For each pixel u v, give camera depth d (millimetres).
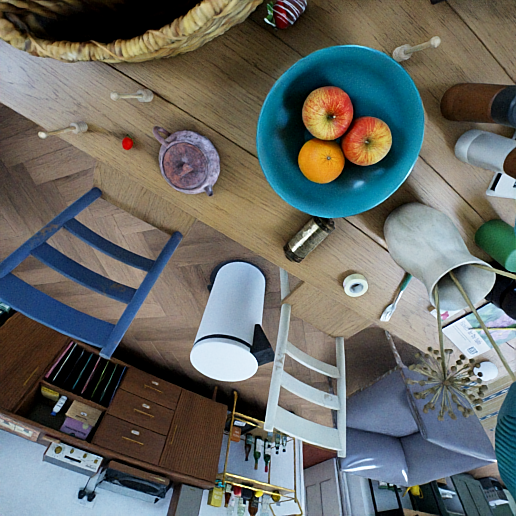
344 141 366
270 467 2347
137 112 439
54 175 1319
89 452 1527
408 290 604
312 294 1020
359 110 396
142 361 2242
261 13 347
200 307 1767
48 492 1475
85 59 300
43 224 1509
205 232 1437
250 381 2241
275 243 566
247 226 549
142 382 1924
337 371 1021
